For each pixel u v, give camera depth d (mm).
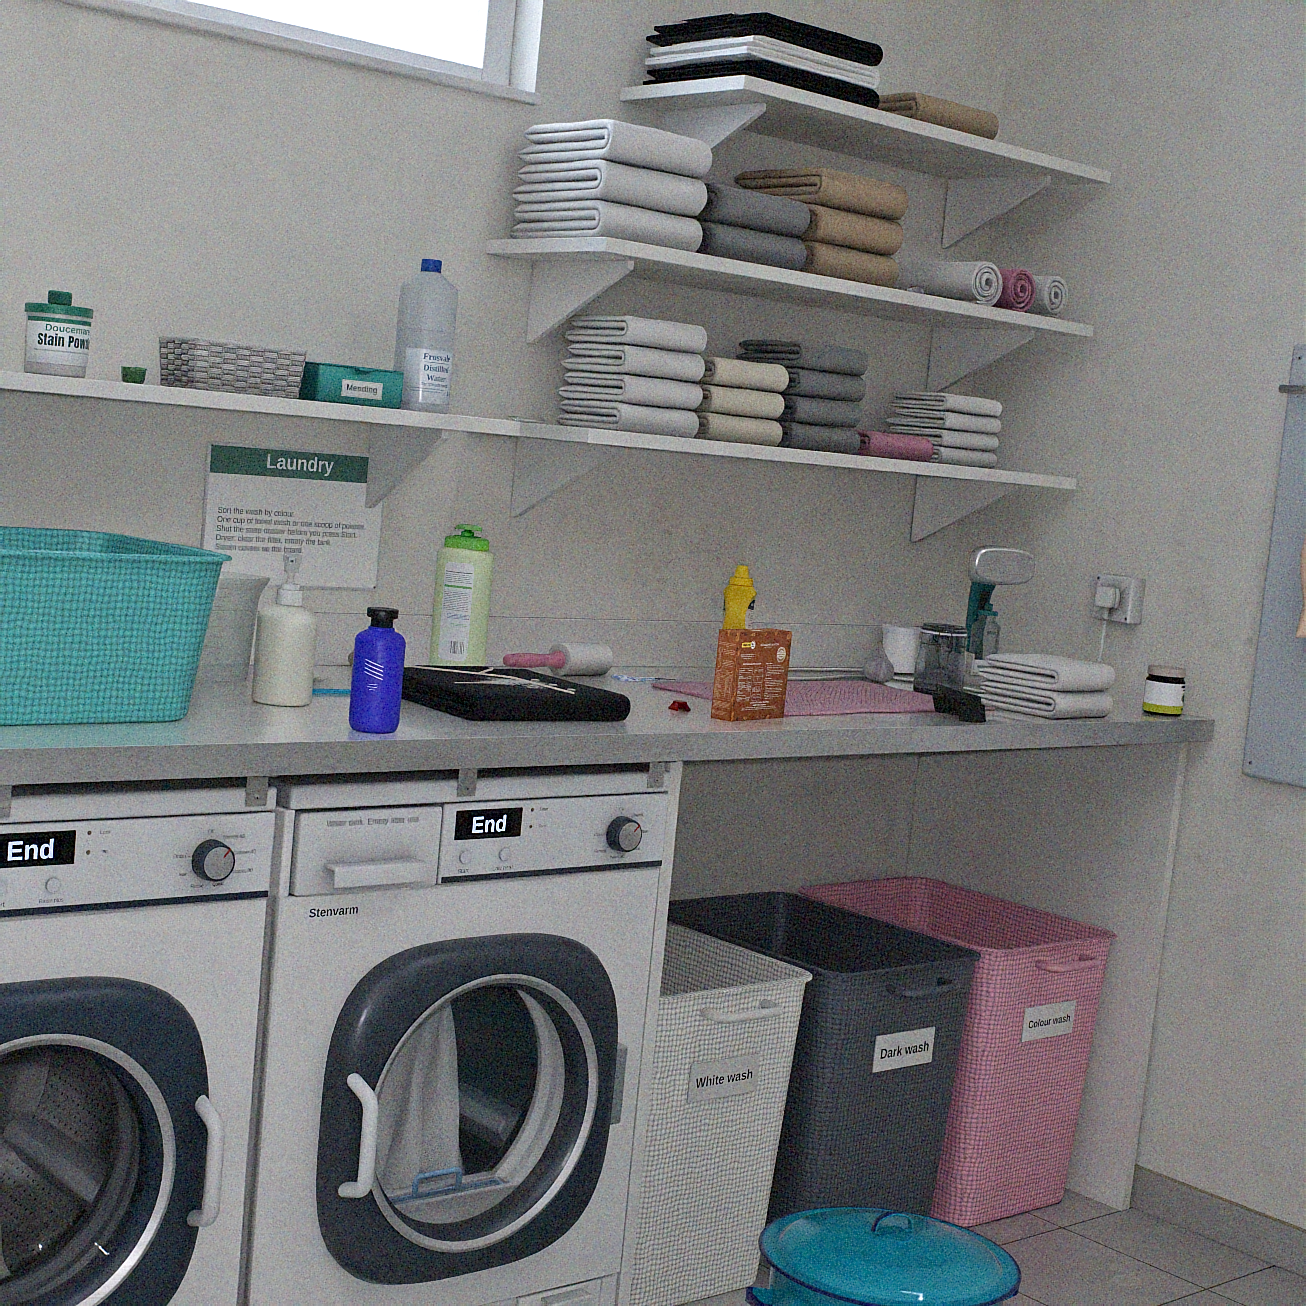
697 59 3272
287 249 3021
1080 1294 3299
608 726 2772
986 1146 3536
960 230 3883
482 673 2916
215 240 2943
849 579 3885
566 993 2693
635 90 3343
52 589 2296
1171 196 3686
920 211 3874
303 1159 2515
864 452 3548
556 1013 2711
